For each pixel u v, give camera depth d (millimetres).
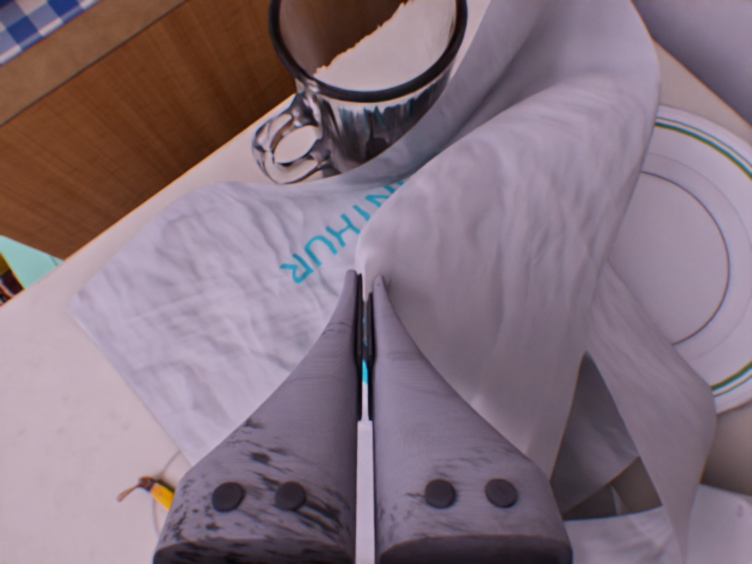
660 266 297
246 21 341
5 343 304
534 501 73
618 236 302
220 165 327
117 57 297
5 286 1194
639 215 304
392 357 100
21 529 280
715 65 339
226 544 68
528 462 79
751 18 302
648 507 272
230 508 70
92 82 300
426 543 69
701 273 295
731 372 272
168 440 288
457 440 81
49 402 296
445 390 92
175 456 286
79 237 401
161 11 293
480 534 68
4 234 347
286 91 430
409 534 69
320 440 82
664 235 301
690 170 305
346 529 72
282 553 69
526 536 69
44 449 290
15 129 291
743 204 297
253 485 74
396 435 84
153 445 288
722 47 327
